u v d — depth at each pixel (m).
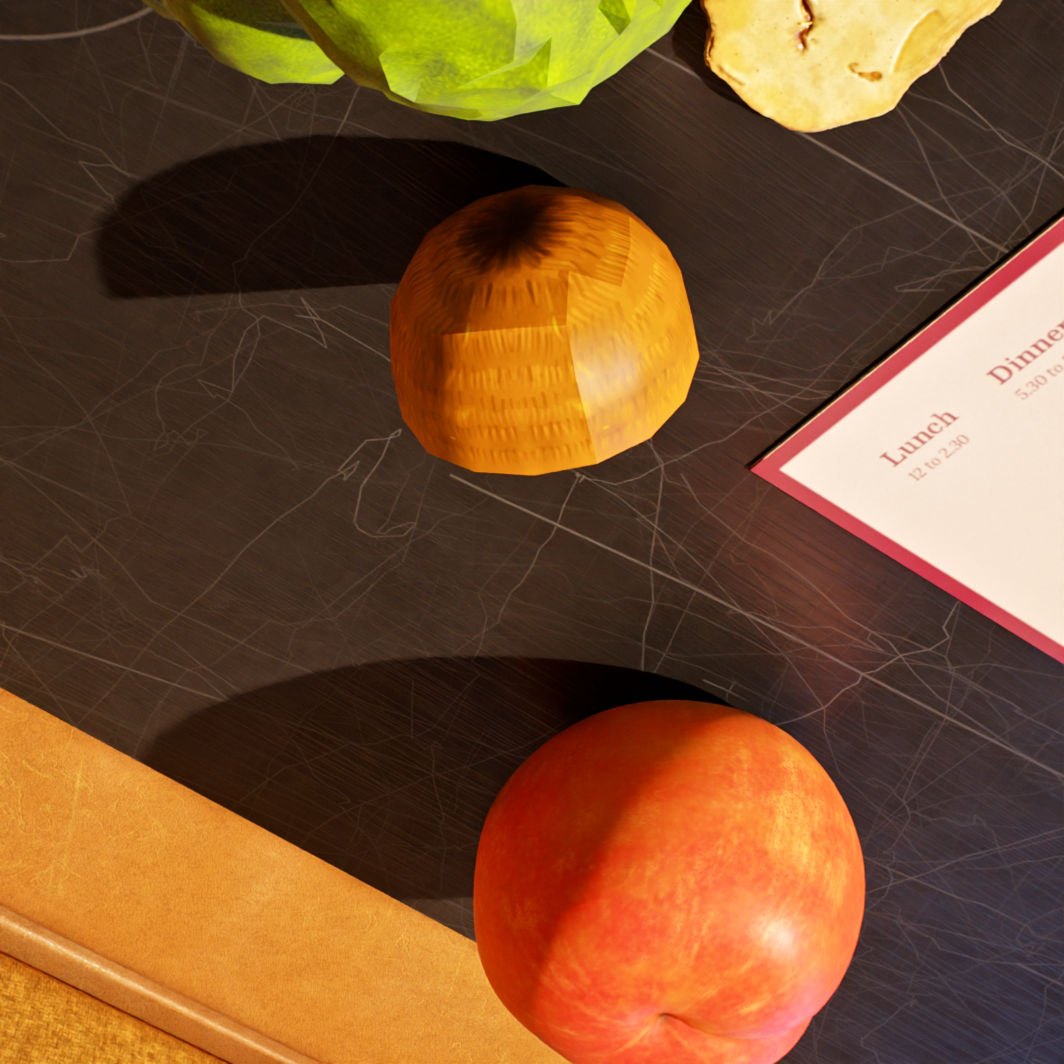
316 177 0.512
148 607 0.603
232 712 0.627
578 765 0.579
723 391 0.543
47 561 0.595
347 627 0.602
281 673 0.615
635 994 0.566
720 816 0.563
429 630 0.601
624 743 0.579
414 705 0.620
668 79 0.489
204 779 0.645
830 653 0.596
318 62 0.349
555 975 0.569
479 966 1.221
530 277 0.473
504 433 0.479
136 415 0.560
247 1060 1.289
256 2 0.337
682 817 0.562
